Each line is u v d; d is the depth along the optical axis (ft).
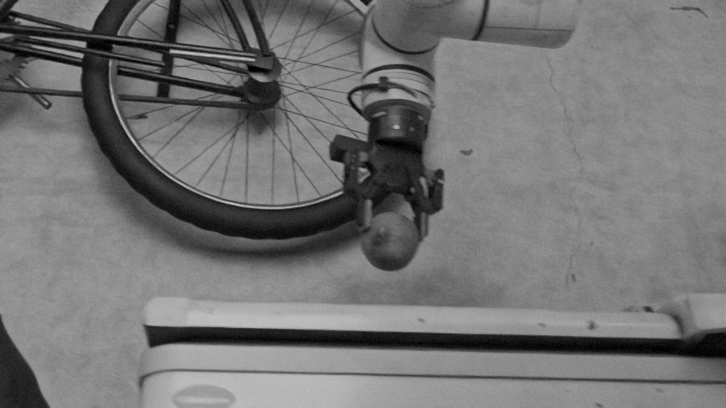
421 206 3.715
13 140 5.511
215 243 5.232
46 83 5.783
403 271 5.240
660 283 5.351
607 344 2.378
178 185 4.933
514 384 2.254
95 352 4.792
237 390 2.180
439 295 5.172
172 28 6.081
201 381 2.185
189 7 6.274
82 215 5.257
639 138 5.971
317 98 5.915
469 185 5.629
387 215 3.607
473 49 6.292
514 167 5.741
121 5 5.401
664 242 5.519
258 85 5.406
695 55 6.456
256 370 2.203
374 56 3.828
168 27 6.096
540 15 3.538
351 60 6.131
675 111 6.135
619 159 5.855
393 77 3.741
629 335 2.341
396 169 3.719
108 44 5.189
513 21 3.542
